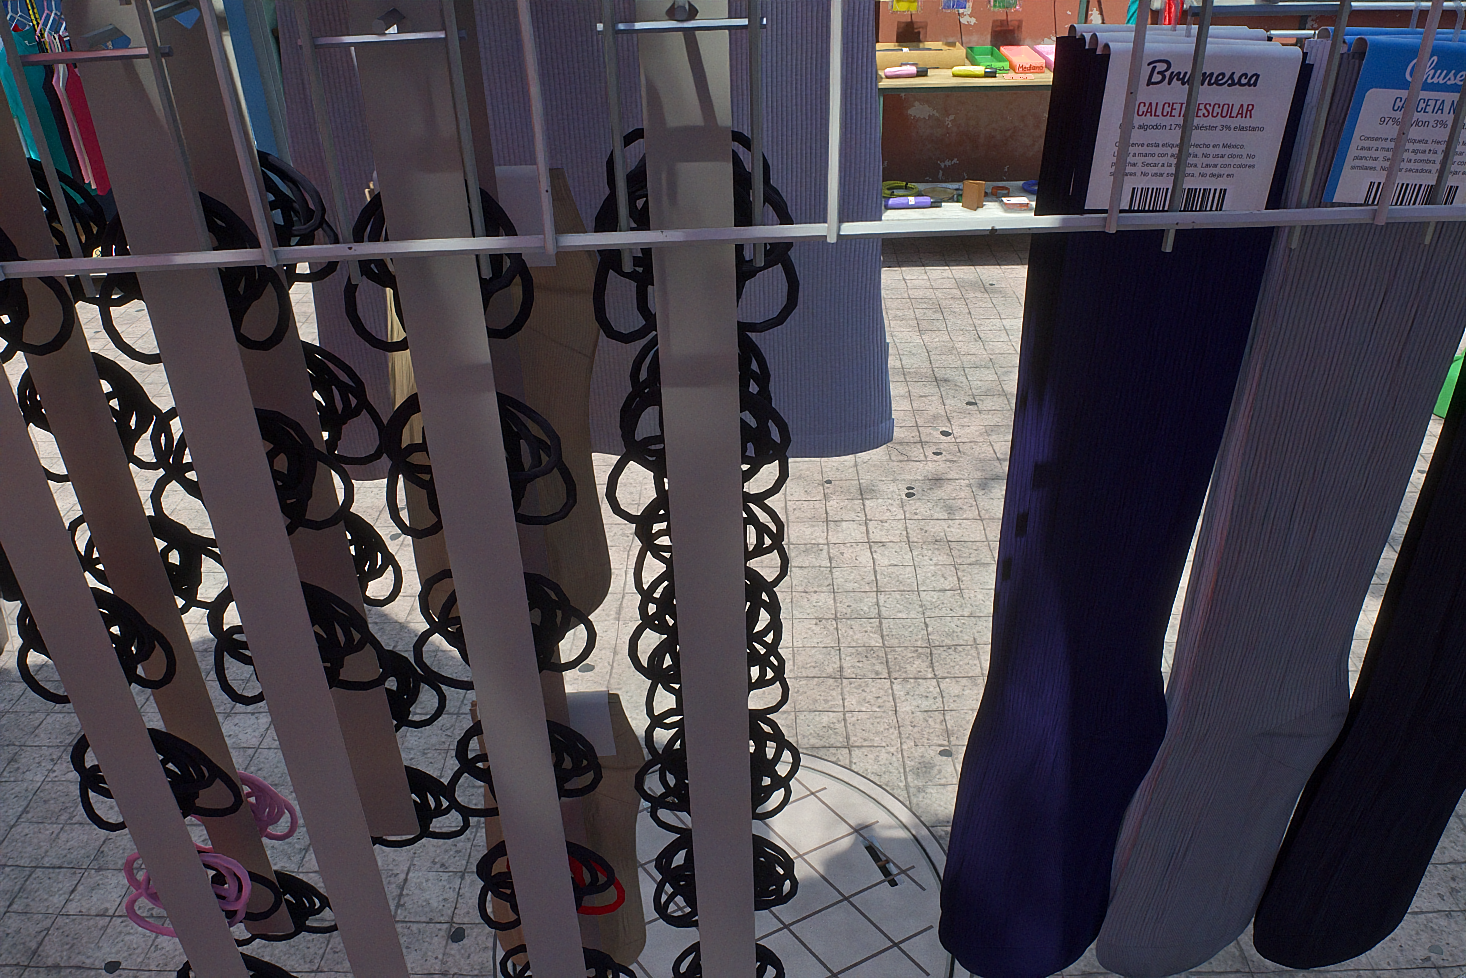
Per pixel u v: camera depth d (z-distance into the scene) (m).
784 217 0.414
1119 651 0.561
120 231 0.407
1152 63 0.407
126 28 0.368
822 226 0.382
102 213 0.467
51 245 0.468
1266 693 0.577
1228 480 0.525
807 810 2.086
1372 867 0.653
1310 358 0.473
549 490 0.548
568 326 0.499
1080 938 0.685
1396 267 0.451
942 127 4.717
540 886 0.589
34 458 0.451
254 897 0.678
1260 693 0.577
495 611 0.496
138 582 0.557
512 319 0.491
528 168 0.462
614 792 0.648
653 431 0.614
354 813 0.549
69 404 0.506
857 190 0.551
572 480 0.480
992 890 0.663
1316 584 0.539
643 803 2.114
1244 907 0.683
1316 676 0.573
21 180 0.453
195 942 0.609
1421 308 0.461
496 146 0.527
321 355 0.502
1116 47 0.406
